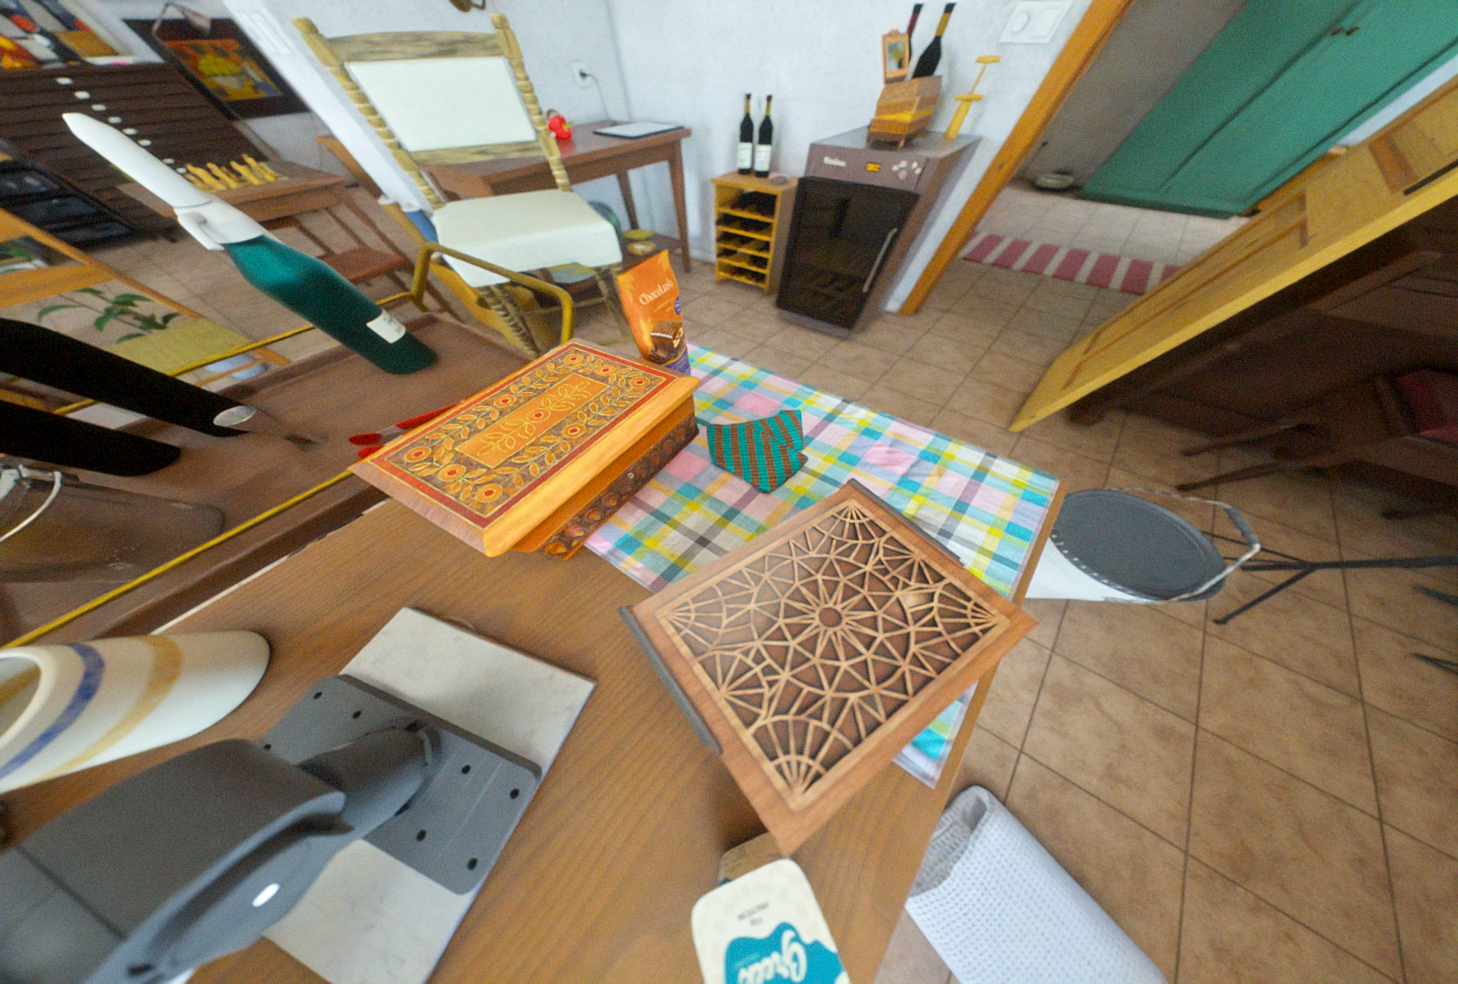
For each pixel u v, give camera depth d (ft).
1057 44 3.225
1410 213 1.883
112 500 1.098
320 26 3.373
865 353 5.558
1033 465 4.167
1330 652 2.938
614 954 0.594
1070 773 2.491
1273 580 3.308
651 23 4.704
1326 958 1.998
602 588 0.972
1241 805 2.383
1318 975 1.963
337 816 0.533
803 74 4.320
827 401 1.421
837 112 4.447
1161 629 3.059
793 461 1.162
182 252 8.254
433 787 0.680
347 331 1.575
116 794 0.404
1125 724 2.657
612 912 0.621
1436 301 2.353
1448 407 2.520
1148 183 8.915
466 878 0.608
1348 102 6.817
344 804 0.542
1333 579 3.308
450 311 5.700
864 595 0.682
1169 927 2.071
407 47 2.491
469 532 0.688
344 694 0.775
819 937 0.506
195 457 1.544
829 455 1.248
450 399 1.761
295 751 0.715
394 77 2.562
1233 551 3.488
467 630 0.893
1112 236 8.274
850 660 0.609
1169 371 3.566
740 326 6.071
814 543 0.752
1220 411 4.099
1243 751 2.554
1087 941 1.851
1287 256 2.437
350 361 1.964
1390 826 2.315
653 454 1.079
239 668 0.806
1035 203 9.715
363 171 4.918
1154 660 2.915
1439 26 5.922
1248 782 2.453
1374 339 3.085
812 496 1.144
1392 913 2.094
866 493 0.818
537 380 0.966
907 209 3.678
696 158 5.907
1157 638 3.016
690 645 0.633
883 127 3.493
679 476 1.199
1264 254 2.675
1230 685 2.803
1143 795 2.418
